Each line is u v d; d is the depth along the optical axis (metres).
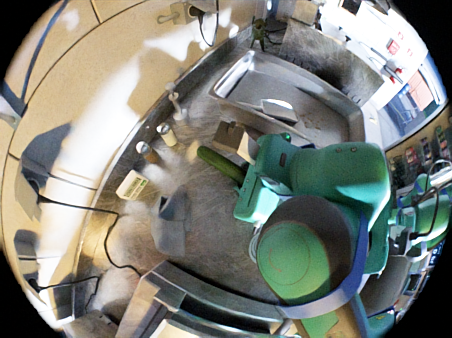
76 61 0.116
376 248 0.151
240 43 0.614
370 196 0.103
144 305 0.163
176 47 0.328
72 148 0.196
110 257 0.308
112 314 0.221
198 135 0.431
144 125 0.366
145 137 0.394
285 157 0.199
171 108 0.444
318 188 0.164
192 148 0.417
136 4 0.131
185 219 0.347
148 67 0.292
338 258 0.063
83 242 0.252
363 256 0.065
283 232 0.097
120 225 0.344
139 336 0.123
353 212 0.122
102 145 0.280
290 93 0.476
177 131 0.436
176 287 0.210
